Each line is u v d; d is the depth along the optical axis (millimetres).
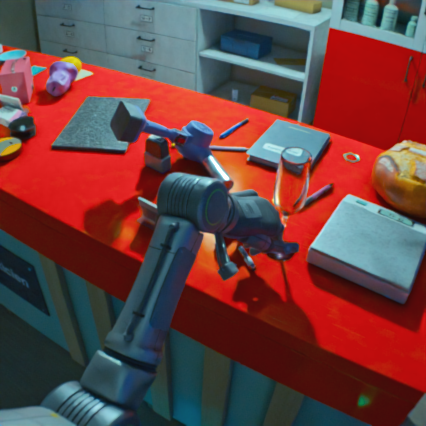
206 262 838
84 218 922
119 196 983
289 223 931
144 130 976
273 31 2694
